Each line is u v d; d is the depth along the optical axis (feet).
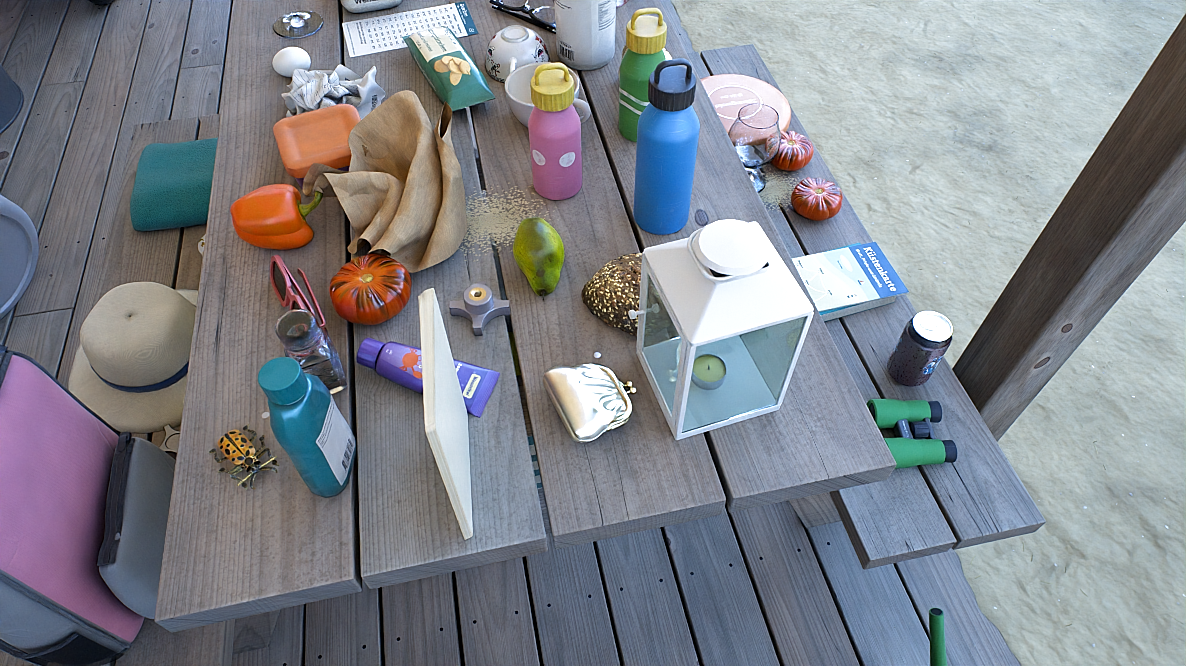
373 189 3.077
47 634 2.670
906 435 3.602
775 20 8.705
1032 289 3.396
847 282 4.203
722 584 4.763
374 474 2.526
